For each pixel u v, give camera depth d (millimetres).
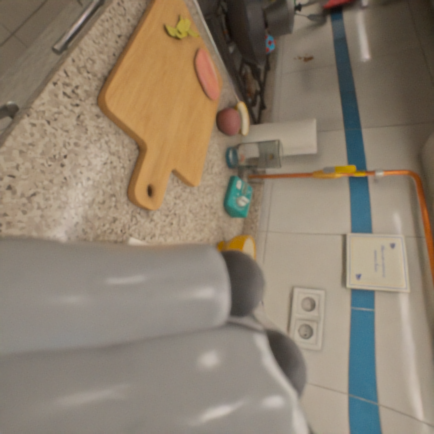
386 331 472
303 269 611
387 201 593
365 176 648
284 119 868
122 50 277
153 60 310
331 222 634
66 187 220
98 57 245
